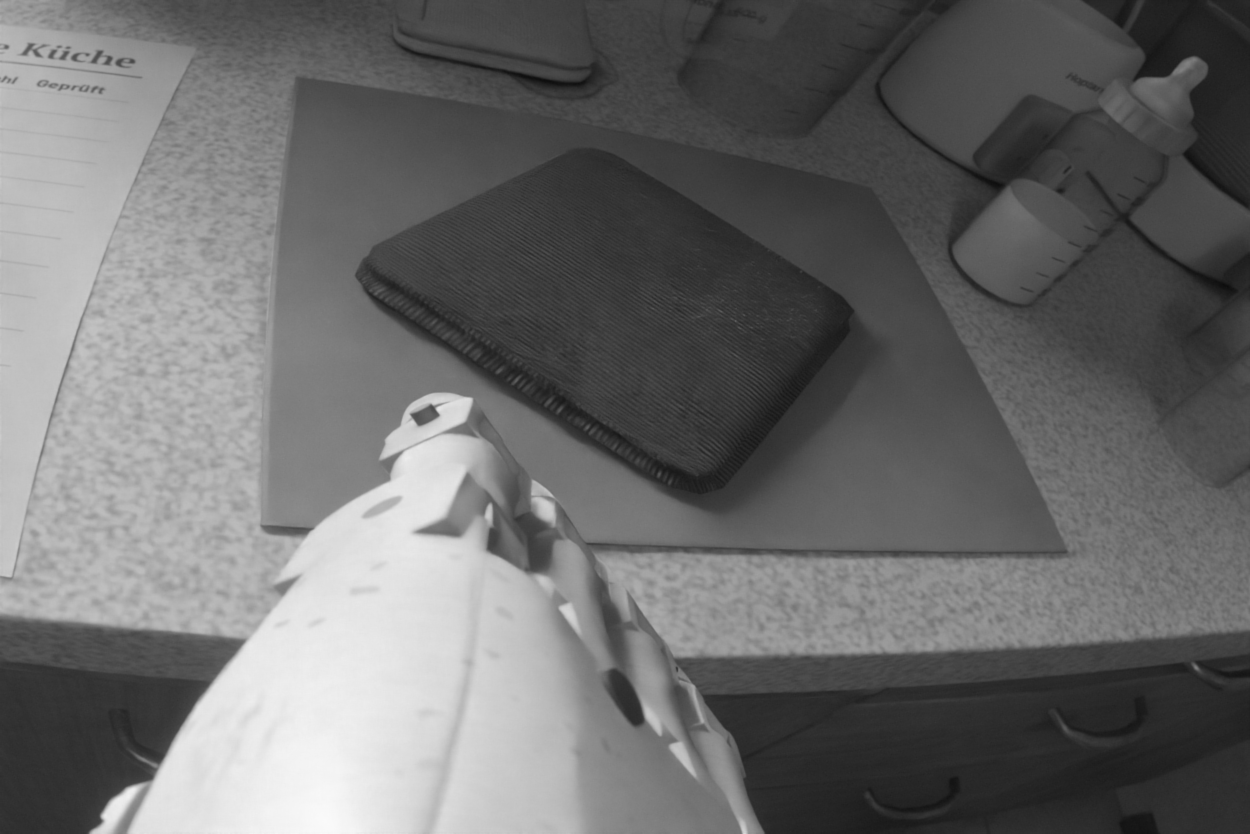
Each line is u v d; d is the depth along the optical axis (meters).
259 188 0.353
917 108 0.595
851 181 0.529
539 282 0.352
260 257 0.330
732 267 0.401
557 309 0.346
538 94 0.470
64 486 0.246
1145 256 0.643
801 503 0.346
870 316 0.441
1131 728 0.638
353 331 0.322
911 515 0.363
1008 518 0.384
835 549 0.337
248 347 0.303
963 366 0.444
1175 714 0.795
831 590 0.326
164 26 0.403
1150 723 0.805
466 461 0.106
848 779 0.729
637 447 0.325
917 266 0.489
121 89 0.362
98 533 0.242
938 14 0.759
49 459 0.249
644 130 0.482
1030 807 1.372
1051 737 0.741
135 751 0.381
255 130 0.375
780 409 0.366
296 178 0.362
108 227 0.312
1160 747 0.993
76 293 0.289
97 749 0.449
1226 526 0.453
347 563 0.073
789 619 0.312
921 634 0.328
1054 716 0.626
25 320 0.274
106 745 0.443
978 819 1.325
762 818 0.849
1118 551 0.402
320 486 0.279
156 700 0.385
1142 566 0.402
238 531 0.260
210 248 0.324
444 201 0.384
